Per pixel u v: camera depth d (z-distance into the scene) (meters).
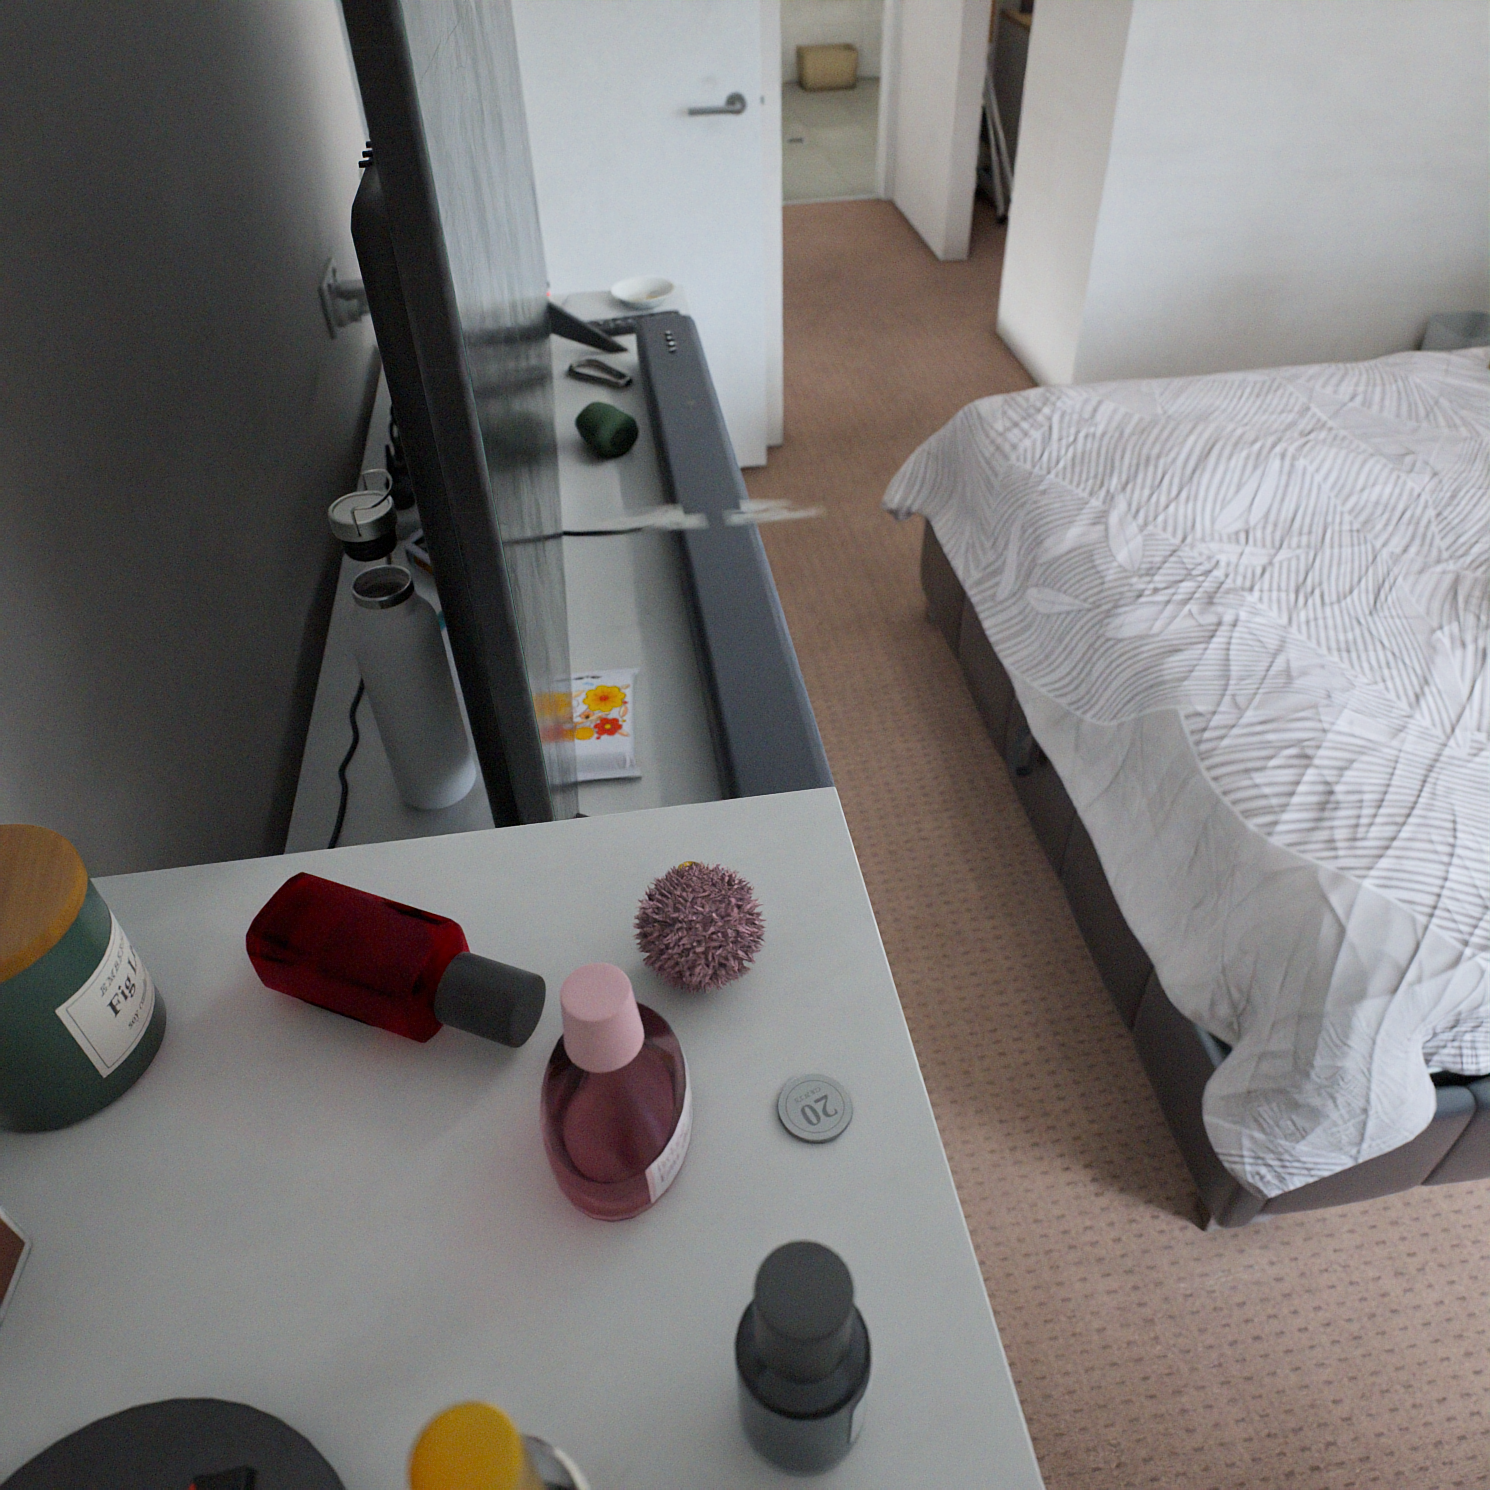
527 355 0.984
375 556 0.891
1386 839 1.461
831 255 4.769
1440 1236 1.687
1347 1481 1.455
